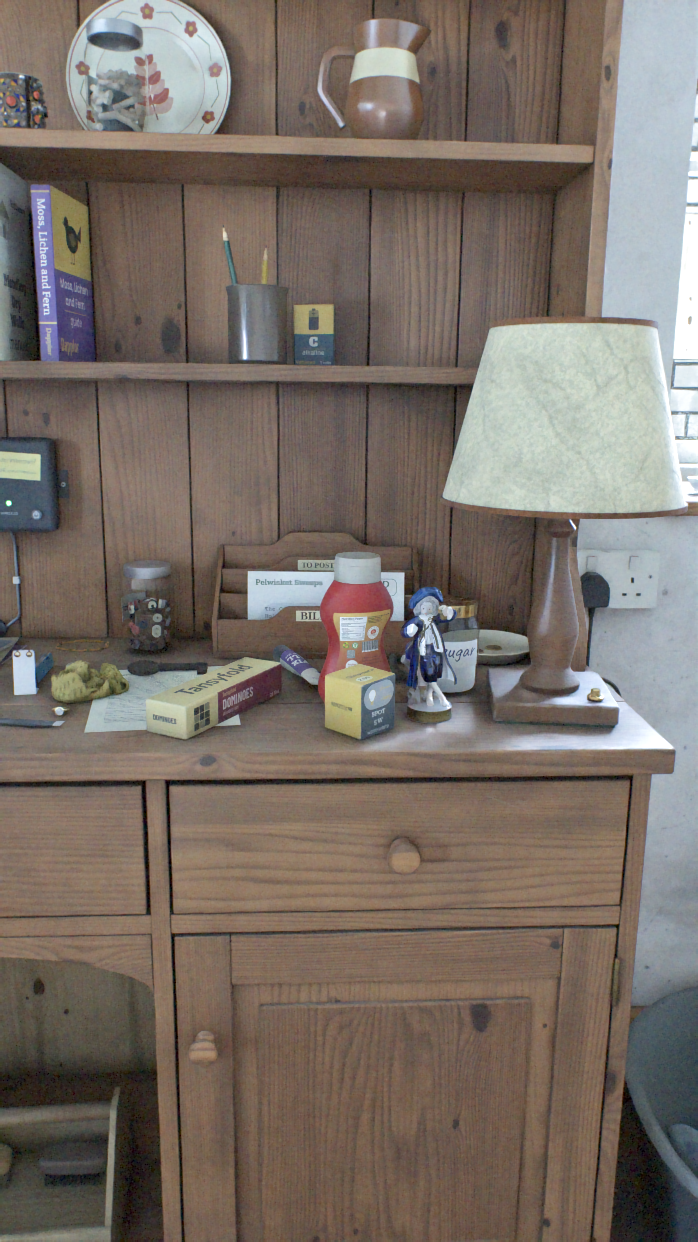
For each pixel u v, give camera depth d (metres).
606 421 0.933
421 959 1.060
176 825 1.002
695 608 1.486
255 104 1.250
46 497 1.316
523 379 0.953
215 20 1.224
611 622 1.483
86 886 1.012
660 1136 1.259
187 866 1.013
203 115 1.224
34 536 1.363
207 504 1.367
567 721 1.047
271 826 1.008
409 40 1.128
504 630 1.437
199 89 1.227
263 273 1.222
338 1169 1.121
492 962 1.066
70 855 1.003
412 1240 1.151
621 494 0.934
